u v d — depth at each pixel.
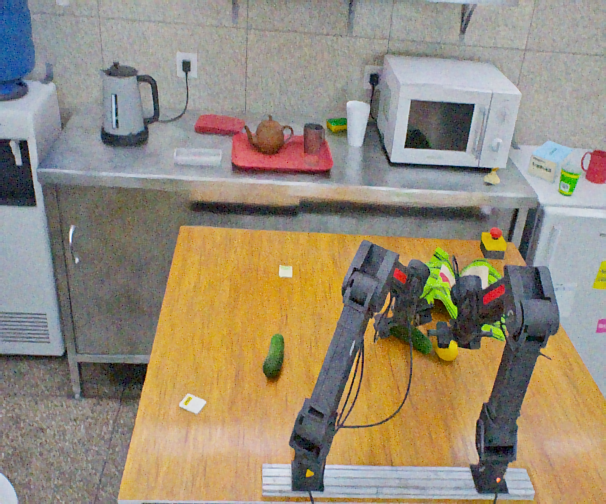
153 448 1.380
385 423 1.497
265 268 1.985
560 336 1.830
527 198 2.247
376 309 1.279
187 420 1.453
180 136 2.405
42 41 2.499
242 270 1.966
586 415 1.576
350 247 2.131
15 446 2.357
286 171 2.234
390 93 2.379
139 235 2.260
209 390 1.536
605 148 2.855
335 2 2.499
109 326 2.428
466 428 1.506
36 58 2.526
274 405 1.514
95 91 2.600
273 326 1.756
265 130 2.277
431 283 1.963
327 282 1.952
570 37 2.618
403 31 2.566
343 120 2.600
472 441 1.475
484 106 2.266
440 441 1.466
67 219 2.215
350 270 1.307
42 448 2.360
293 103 2.673
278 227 2.279
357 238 2.183
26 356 2.748
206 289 1.869
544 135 2.808
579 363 1.738
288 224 2.276
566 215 2.289
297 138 2.446
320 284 1.940
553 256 2.312
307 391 1.562
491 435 1.286
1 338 2.680
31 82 2.496
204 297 1.837
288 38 2.551
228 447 1.400
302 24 2.529
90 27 2.486
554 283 2.419
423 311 1.682
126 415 2.525
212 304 1.813
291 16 2.513
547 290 1.171
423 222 2.331
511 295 1.167
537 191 2.403
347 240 2.166
